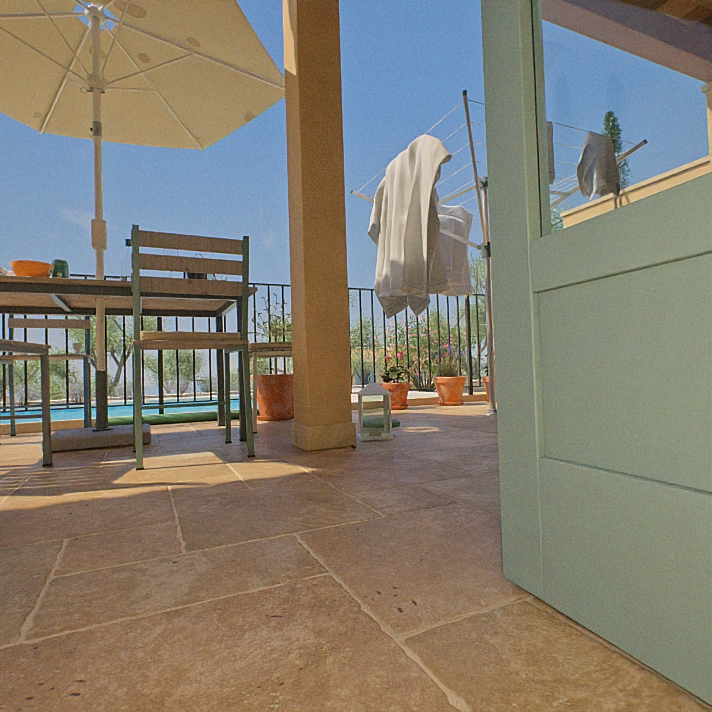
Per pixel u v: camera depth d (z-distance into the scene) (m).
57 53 2.555
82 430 2.357
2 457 1.985
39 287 1.924
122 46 2.576
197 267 1.774
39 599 0.694
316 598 0.667
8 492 1.360
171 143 3.274
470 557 0.794
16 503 1.234
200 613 0.636
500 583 0.696
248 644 0.559
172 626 0.605
